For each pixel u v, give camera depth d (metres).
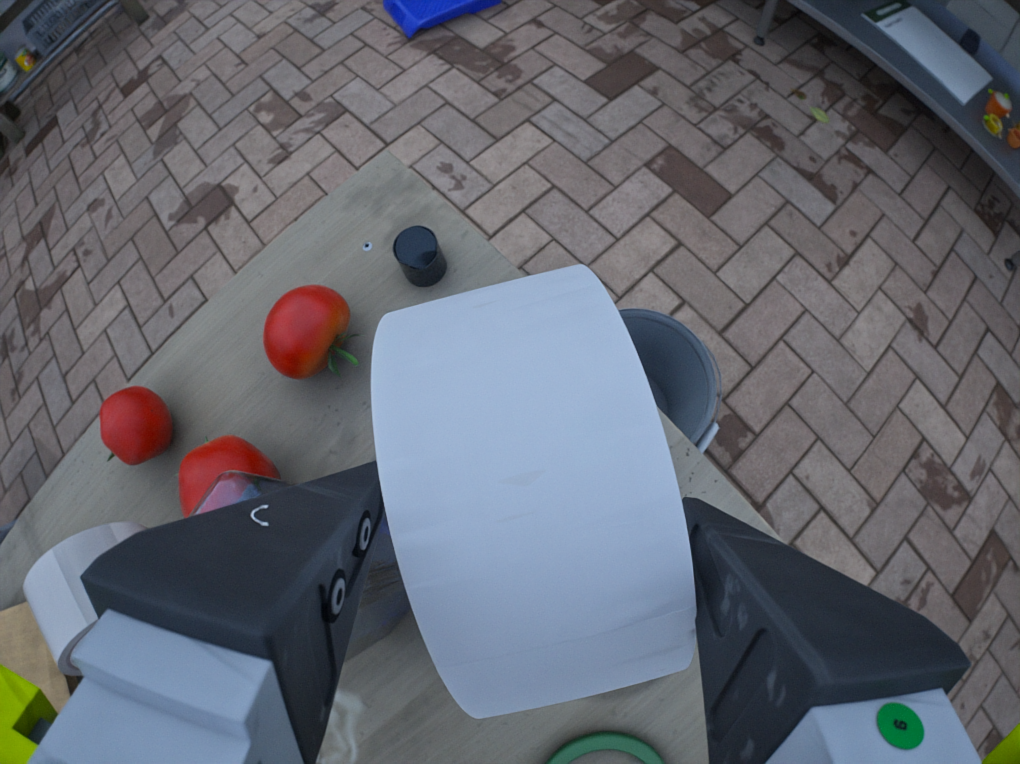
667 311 1.169
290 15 1.590
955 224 1.164
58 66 1.794
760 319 1.144
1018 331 1.068
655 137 1.294
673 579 0.084
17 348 1.339
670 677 0.255
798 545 1.013
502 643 0.086
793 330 1.131
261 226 1.332
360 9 1.550
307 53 1.511
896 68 1.039
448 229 0.334
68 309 1.351
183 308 1.292
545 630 0.085
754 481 1.056
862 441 1.052
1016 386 1.033
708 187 1.243
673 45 1.385
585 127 1.320
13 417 1.273
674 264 1.196
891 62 1.045
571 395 0.088
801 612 0.061
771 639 0.061
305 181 1.356
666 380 1.074
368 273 0.331
